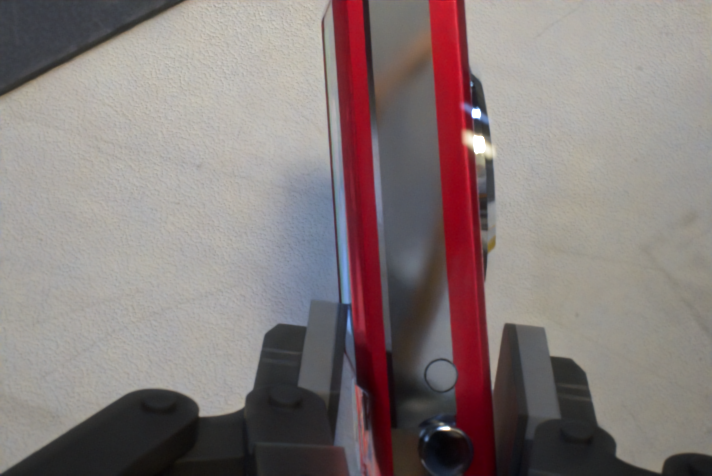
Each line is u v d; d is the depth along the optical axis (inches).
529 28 16.24
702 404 14.43
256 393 9.36
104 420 8.86
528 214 15.09
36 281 13.70
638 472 9.36
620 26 16.50
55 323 13.54
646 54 16.38
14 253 13.79
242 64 15.29
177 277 13.99
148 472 8.64
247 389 13.59
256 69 15.29
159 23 15.33
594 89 16.01
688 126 16.02
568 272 14.85
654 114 16.01
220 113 14.95
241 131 14.90
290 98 15.20
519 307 14.55
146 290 13.87
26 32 14.82
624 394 14.32
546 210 15.15
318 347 10.13
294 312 14.06
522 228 14.99
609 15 16.55
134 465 8.48
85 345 13.49
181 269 14.04
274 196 14.61
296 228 14.49
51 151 14.37
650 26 16.59
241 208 14.48
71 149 14.43
